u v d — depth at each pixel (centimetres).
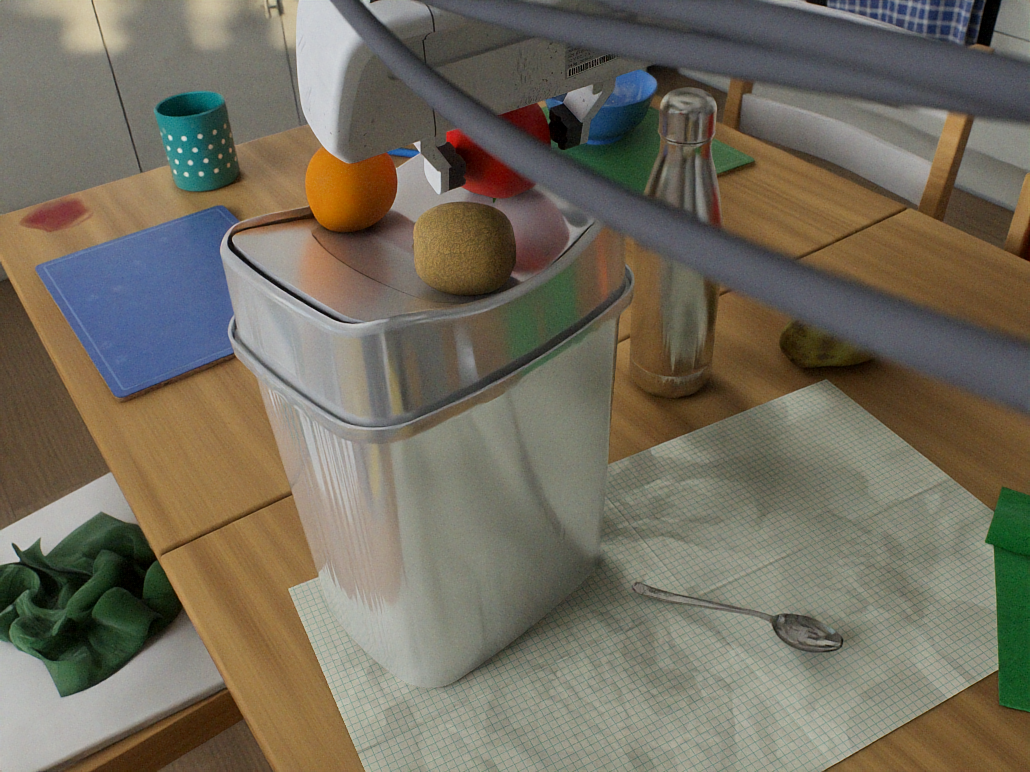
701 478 74.0
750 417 79.4
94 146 238.5
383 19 37.2
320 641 63.3
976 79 10.3
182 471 76.8
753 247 10.4
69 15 220.5
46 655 97.5
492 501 53.2
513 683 60.2
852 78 11.9
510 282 47.9
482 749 56.7
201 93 115.7
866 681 59.3
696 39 14.0
